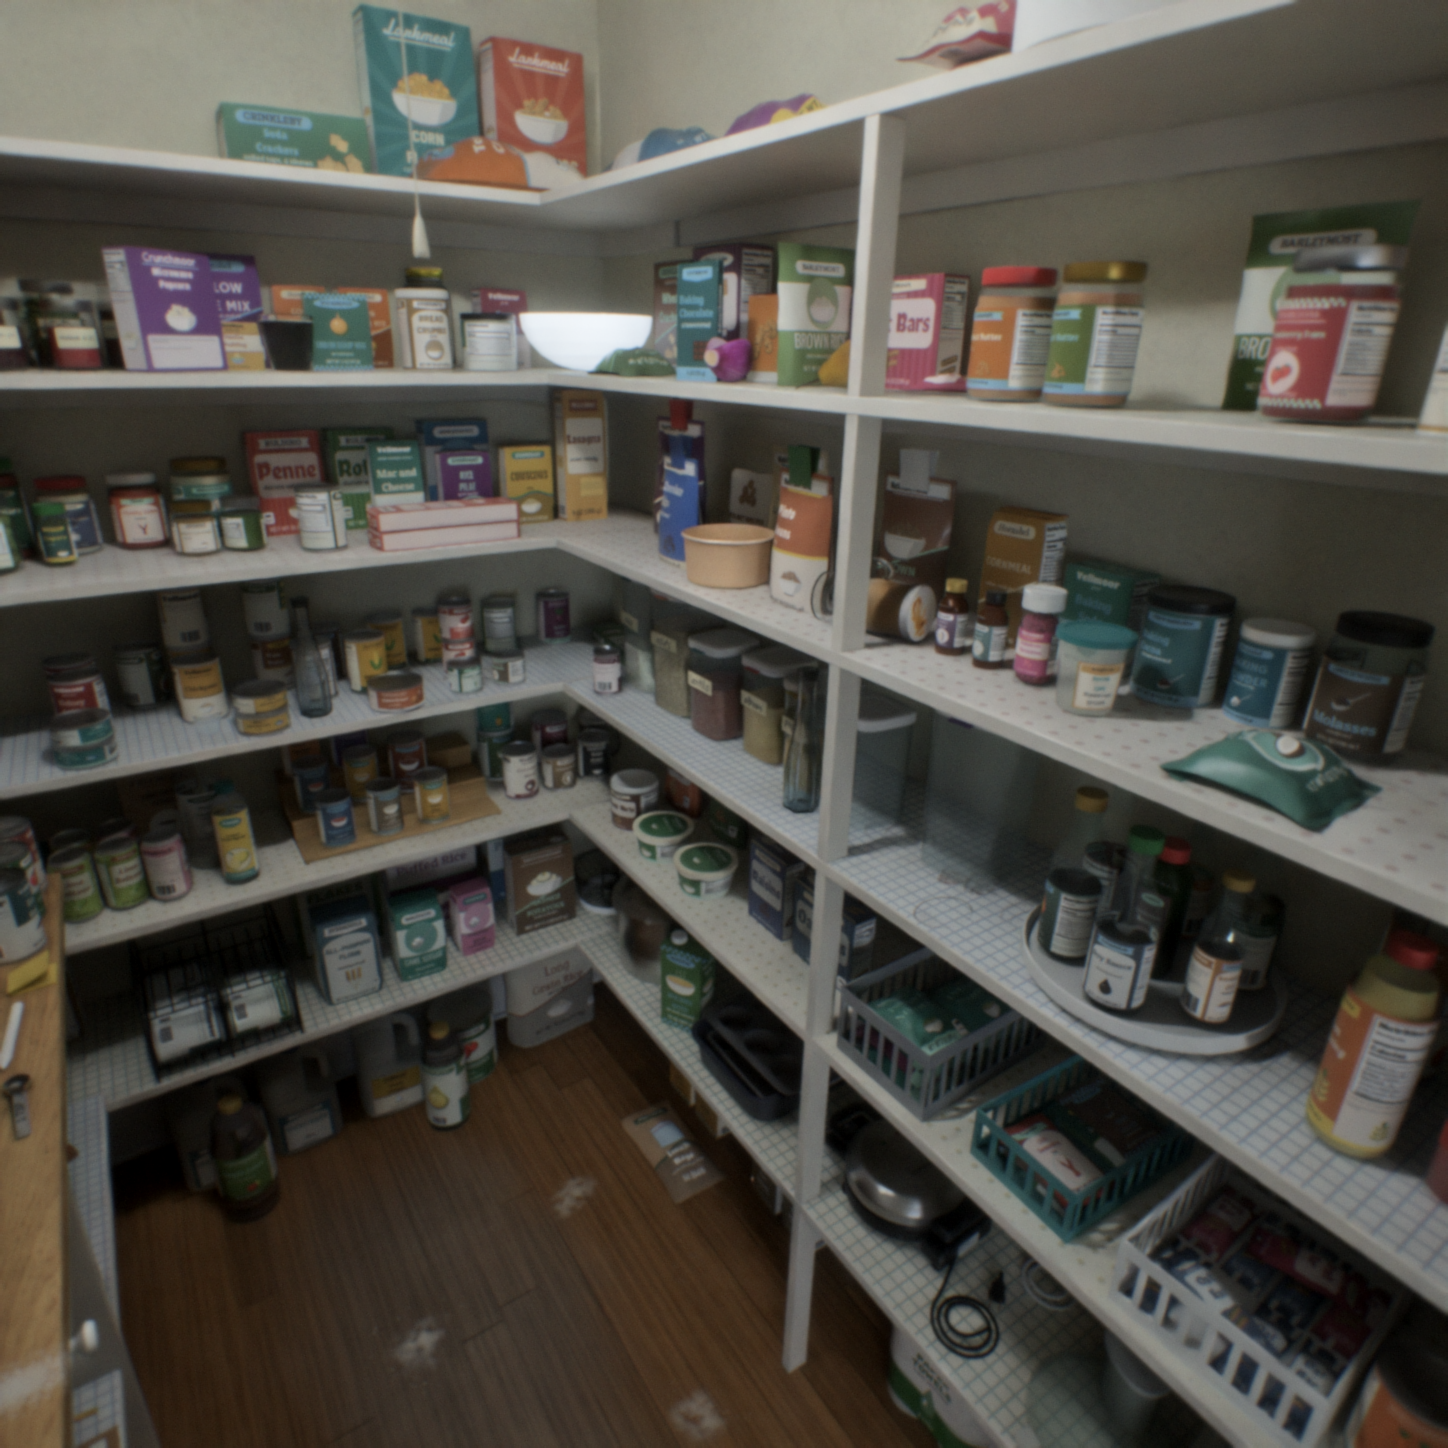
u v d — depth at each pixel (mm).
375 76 1589
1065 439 1130
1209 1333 895
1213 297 972
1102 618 1058
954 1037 1255
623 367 1540
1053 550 1102
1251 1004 965
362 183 1418
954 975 1463
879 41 1272
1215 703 992
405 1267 1822
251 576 1510
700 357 1384
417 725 2123
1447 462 589
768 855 1561
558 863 2140
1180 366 1015
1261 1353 853
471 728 2202
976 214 1196
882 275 988
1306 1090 874
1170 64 747
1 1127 1006
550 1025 2414
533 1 1777
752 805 1401
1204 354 991
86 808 1798
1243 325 886
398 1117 2175
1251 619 936
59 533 1469
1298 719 952
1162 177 975
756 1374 1643
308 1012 1892
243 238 1643
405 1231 1896
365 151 1576
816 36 1368
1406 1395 798
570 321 1711
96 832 1822
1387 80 776
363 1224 1910
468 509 1691
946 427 1282
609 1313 1742
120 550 1614
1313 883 1003
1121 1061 906
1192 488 1030
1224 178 940
